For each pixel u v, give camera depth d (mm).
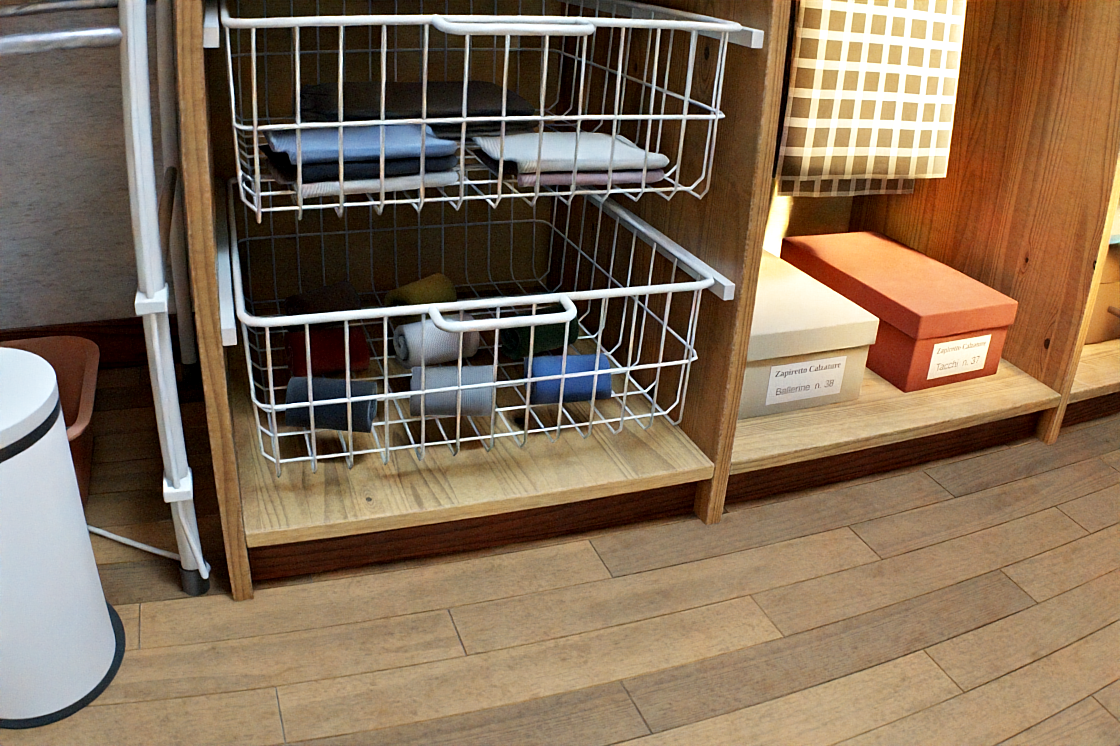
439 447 975
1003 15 1175
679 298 1016
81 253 1199
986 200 1259
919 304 1127
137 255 712
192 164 679
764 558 947
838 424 1058
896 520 1014
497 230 1368
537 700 751
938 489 1076
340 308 1126
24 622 628
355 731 704
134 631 784
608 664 795
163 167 1128
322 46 1183
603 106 1102
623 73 1097
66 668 668
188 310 1204
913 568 930
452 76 1257
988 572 921
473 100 1054
